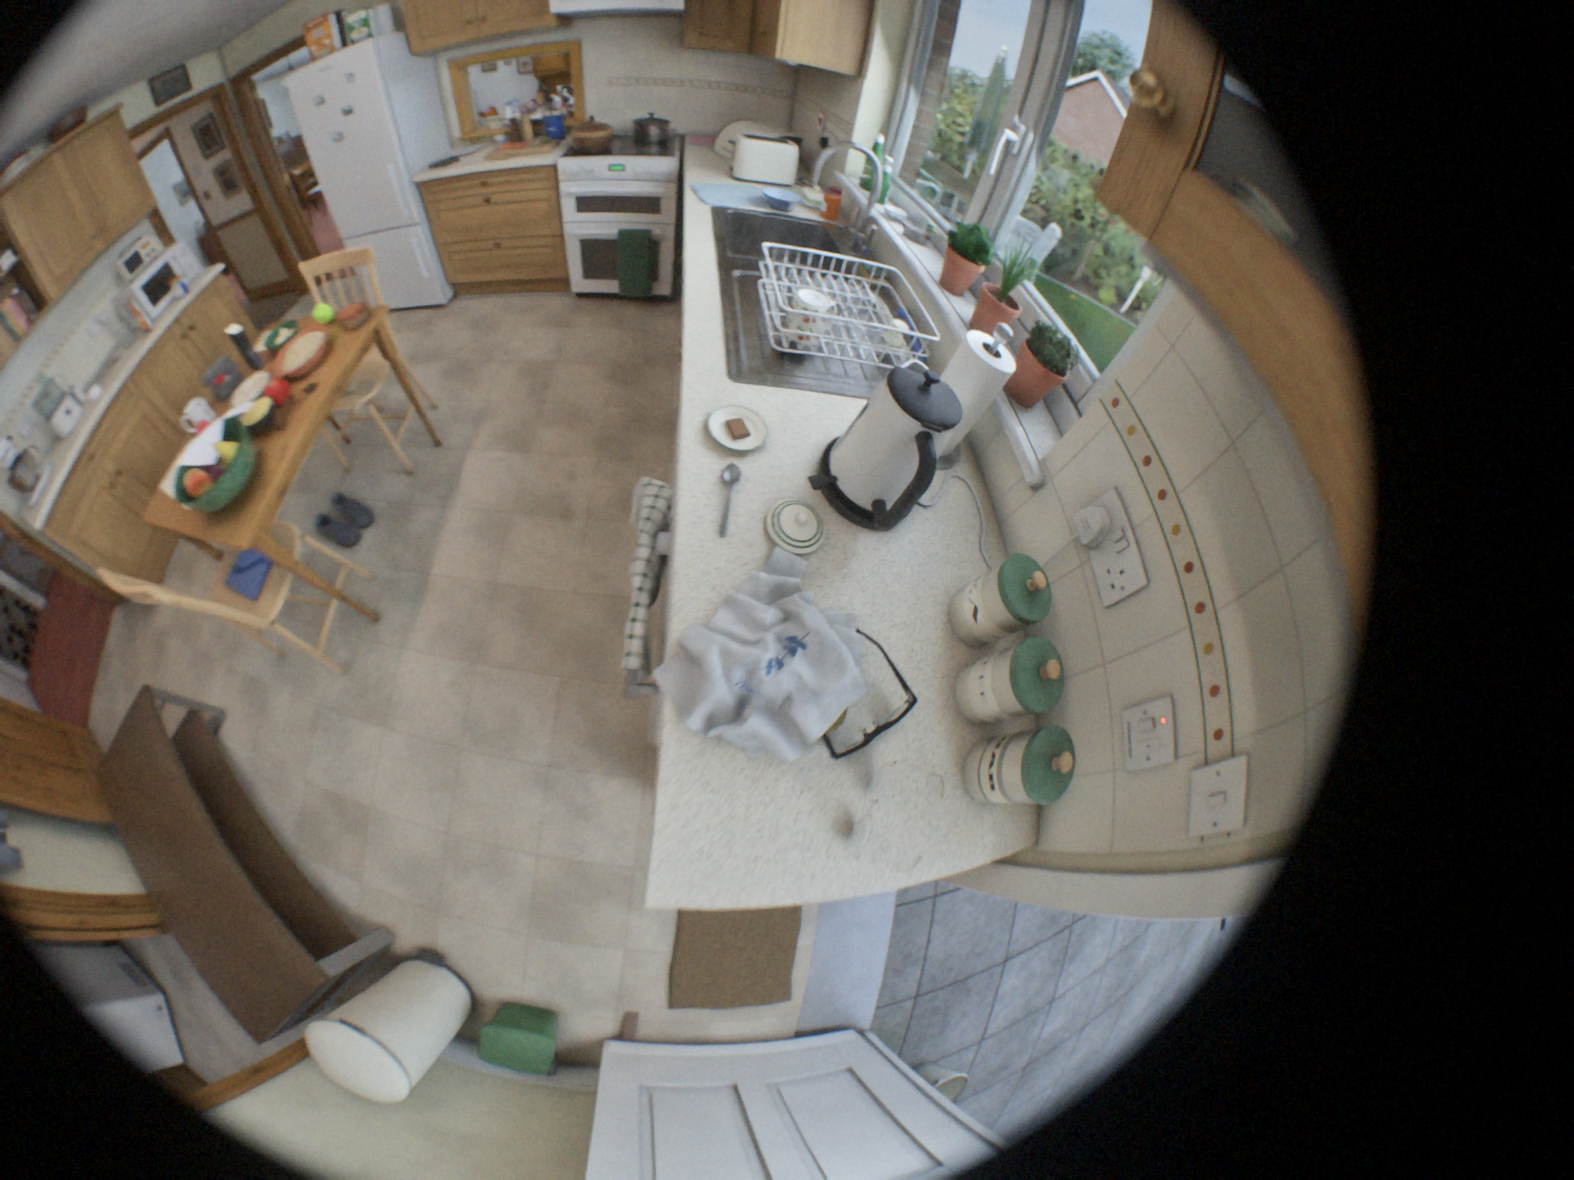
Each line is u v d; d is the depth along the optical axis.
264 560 1.090
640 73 1.641
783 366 0.822
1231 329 0.063
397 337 2.370
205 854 0.593
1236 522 0.146
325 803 1.086
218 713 1.163
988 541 0.604
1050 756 0.304
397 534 1.656
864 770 0.443
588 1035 0.690
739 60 1.503
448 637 1.439
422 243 2.075
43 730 0.574
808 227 1.246
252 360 1.111
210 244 3.159
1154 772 0.188
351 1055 0.286
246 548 0.803
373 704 1.297
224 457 0.815
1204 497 0.197
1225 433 0.160
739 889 0.377
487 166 1.716
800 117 1.601
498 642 1.433
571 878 1.023
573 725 1.289
